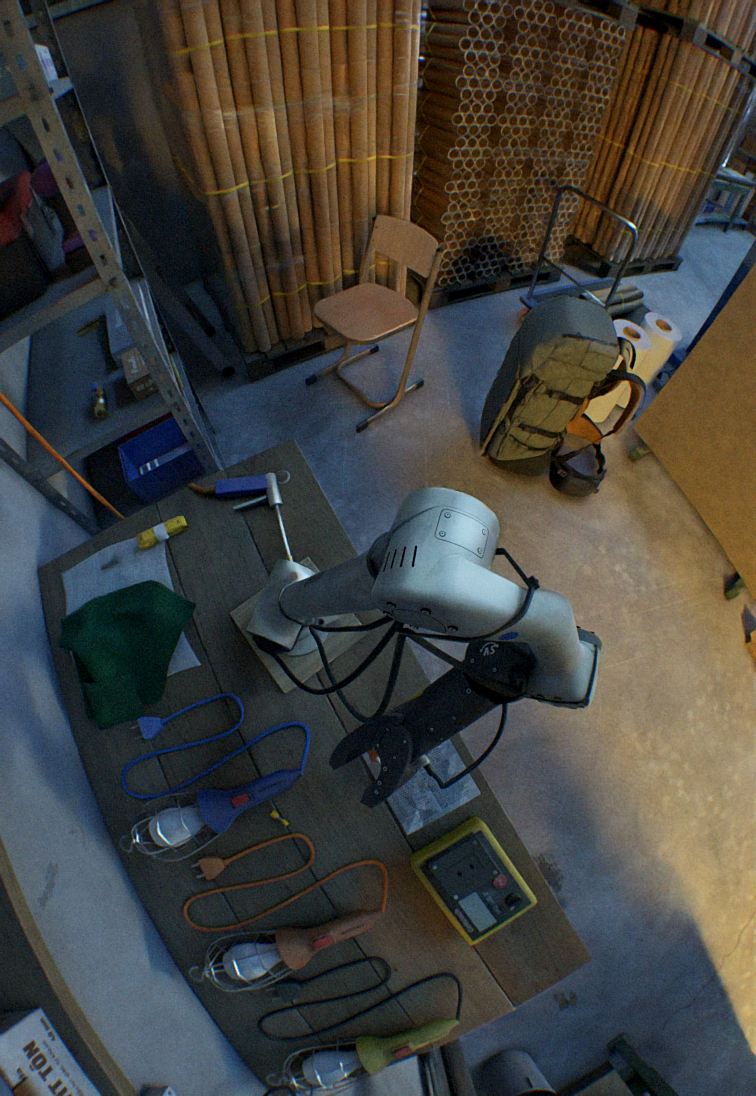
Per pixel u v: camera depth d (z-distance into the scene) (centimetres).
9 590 59.4
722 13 67.3
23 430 83.5
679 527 169.3
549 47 99.4
